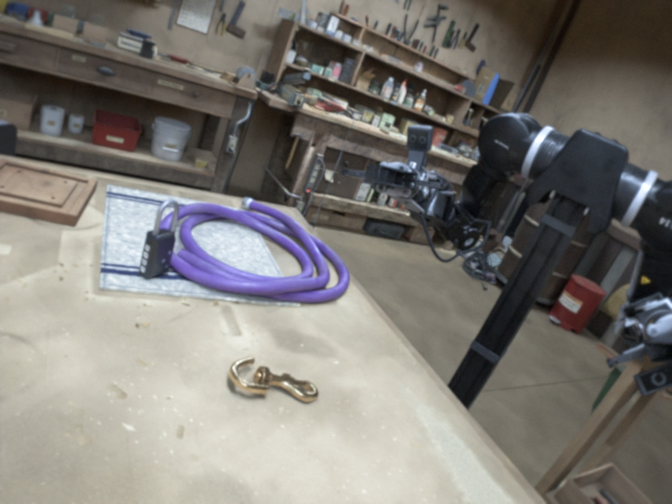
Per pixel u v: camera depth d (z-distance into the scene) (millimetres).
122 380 396
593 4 3957
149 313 497
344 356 562
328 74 3364
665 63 3369
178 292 547
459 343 2661
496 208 4723
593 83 3918
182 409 393
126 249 591
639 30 3568
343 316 653
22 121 2447
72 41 2245
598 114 3856
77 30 2576
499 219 4691
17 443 301
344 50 3564
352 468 402
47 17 2520
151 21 2898
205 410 402
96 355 410
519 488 451
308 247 799
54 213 582
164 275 569
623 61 3682
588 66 3971
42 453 303
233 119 2870
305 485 367
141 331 465
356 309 687
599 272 3700
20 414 323
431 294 3197
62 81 2842
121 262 559
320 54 3500
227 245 714
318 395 468
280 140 3683
